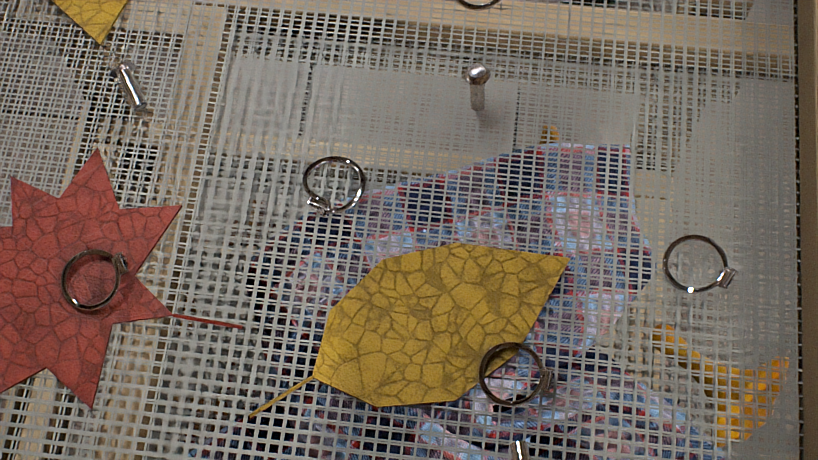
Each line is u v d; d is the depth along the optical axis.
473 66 0.376
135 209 0.376
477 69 0.375
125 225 0.374
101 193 0.379
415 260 0.367
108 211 0.376
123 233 0.373
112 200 0.378
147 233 0.373
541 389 0.345
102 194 0.379
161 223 0.374
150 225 0.374
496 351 0.353
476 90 0.379
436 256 0.367
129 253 0.370
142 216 0.375
